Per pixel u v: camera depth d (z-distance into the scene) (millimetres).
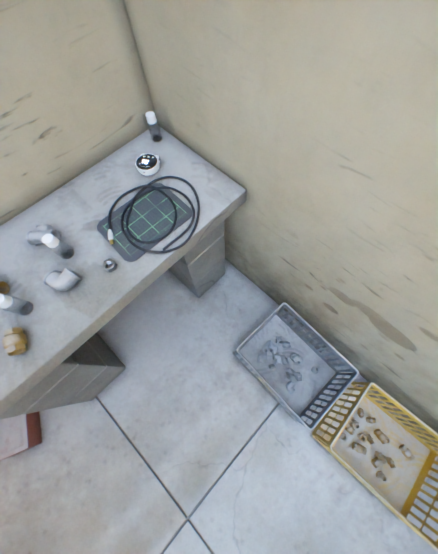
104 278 638
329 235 627
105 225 692
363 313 762
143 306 1253
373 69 341
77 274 643
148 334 1203
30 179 680
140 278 638
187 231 687
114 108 716
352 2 313
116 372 1087
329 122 429
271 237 837
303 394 1099
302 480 993
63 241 678
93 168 772
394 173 412
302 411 1075
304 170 539
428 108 329
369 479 991
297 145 507
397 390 968
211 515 957
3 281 617
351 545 928
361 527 945
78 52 582
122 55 648
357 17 319
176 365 1151
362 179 458
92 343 1030
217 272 1201
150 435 1051
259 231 867
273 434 1049
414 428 977
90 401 1099
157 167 749
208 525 947
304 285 908
